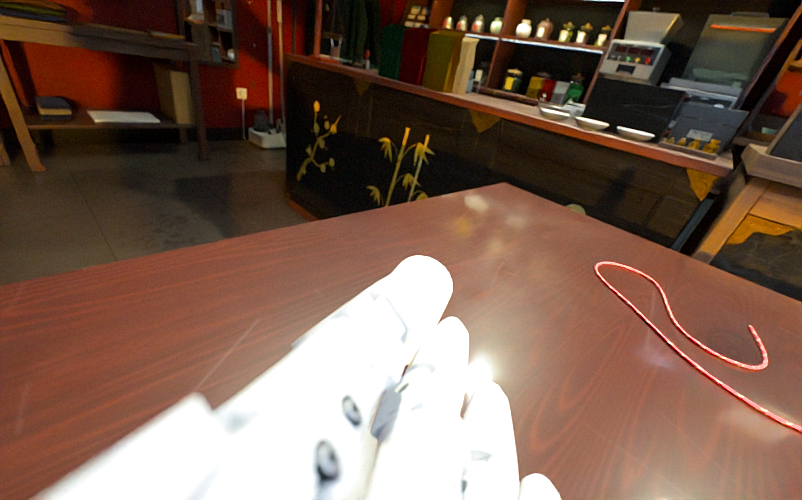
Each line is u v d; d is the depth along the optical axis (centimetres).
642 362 30.6
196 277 29.8
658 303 40.6
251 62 294.5
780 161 61.1
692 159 74.4
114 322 24.0
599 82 92.5
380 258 38.1
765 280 68.6
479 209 58.0
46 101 198.1
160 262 30.7
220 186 221.0
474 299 34.4
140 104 253.9
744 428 25.9
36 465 16.1
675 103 82.9
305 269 33.7
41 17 171.2
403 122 129.4
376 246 40.4
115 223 162.6
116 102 243.7
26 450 16.5
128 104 249.0
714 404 27.6
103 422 18.2
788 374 32.9
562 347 30.4
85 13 213.6
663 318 37.8
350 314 5.1
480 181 112.3
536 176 99.8
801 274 64.9
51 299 24.8
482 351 28.1
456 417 6.4
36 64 209.0
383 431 5.4
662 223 81.2
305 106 170.9
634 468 21.4
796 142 60.0
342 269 34.9
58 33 176.3
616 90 90.3
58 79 218.5
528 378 26.4
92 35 183.6
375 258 37.9
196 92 231.6
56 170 199.4
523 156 100.9
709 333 36.8
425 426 5.1
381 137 139.6
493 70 263.2
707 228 81.2
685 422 25.4
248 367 22.8
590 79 238.9
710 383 29.7
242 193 217.7
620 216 87.5
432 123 120.4
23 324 22.6
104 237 151.5
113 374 20.7
